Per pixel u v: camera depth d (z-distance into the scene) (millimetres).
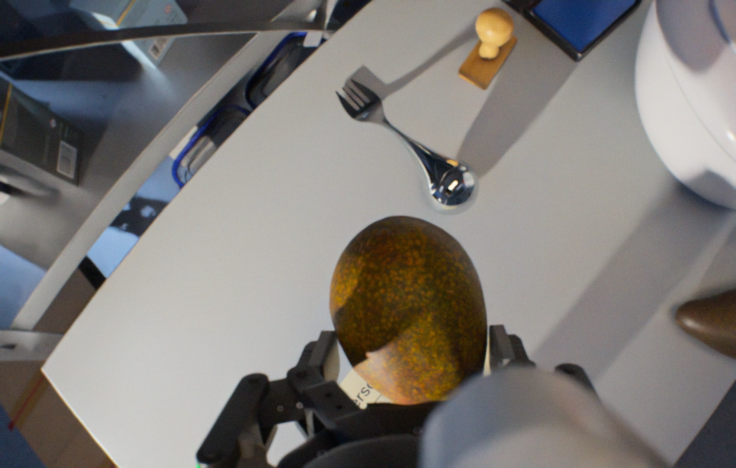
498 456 55
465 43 464
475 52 444
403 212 446
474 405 65
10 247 397
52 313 1006
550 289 433
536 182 445
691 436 411
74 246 403
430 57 463
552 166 446
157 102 406
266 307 441
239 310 442
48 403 982
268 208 452
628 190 441
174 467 427
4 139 298
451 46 464
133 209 815
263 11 412
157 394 435
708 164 336
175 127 414
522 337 429
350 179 452
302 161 456
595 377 422
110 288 449
